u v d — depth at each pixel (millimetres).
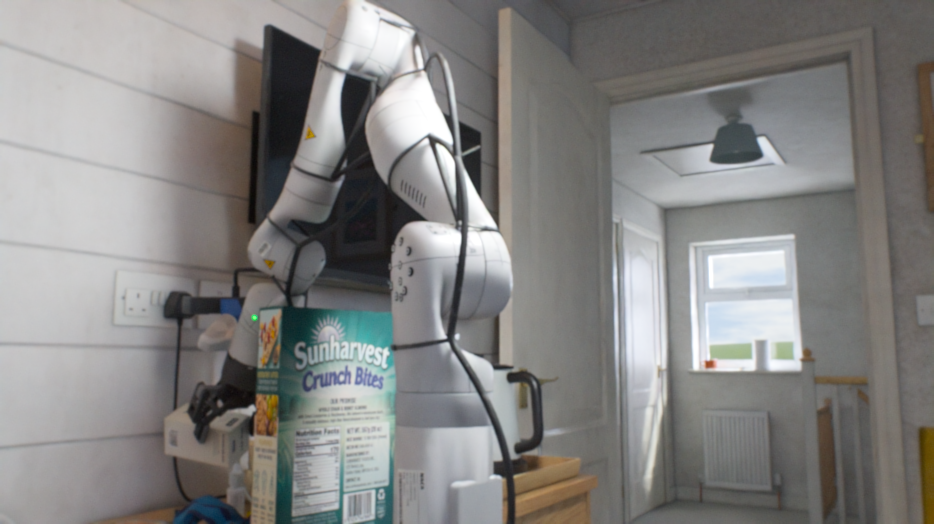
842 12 2339
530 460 1593
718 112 3773
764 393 5597
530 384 1501
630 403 5154
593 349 2405
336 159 1004
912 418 2120
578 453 2234
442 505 648
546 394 2061
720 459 5613
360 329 1046
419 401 665
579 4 2708
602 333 2501
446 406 660
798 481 5410
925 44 2209
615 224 5141
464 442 660
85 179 1143
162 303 1231
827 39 2337
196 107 1329
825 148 4402
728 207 5890
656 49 2646
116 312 1165
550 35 2677
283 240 1031
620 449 4933
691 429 5844
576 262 2322
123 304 1176
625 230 5307
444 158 790
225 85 1389
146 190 1232
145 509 1191
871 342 2187
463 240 655
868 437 5212
